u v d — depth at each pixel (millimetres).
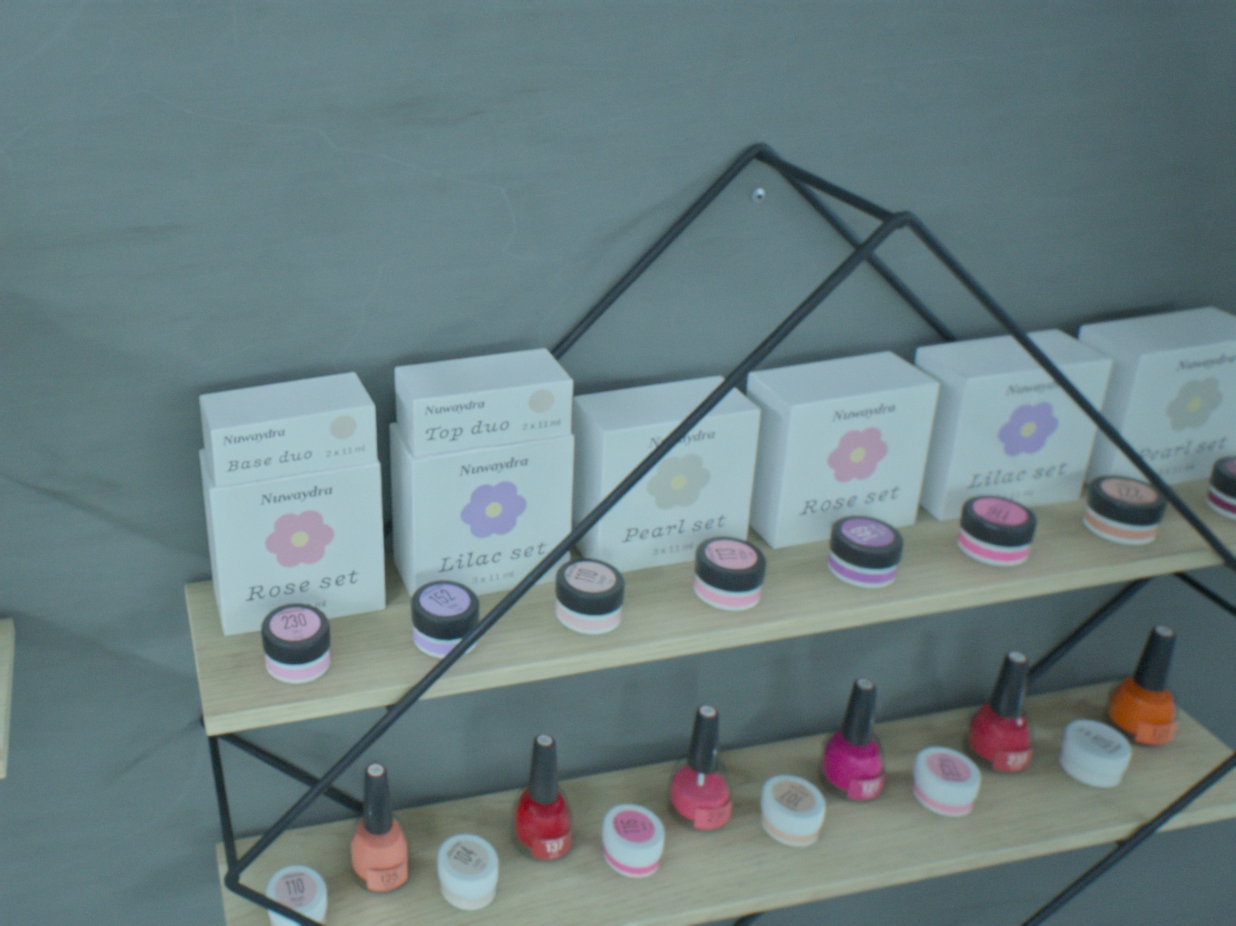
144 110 607
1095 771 789
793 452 679
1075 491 727
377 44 613
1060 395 696
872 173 690
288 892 730
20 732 748
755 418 667
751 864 757
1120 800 783
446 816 808
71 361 655
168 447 686
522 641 645
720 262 697
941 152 692
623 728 832
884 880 746
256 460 626
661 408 674
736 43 645
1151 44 687
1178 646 893
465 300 680
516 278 679
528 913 735
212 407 636
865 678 783
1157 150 716
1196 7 682
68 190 617
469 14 615
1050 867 972
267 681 630
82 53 590
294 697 617
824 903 943
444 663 611
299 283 659
